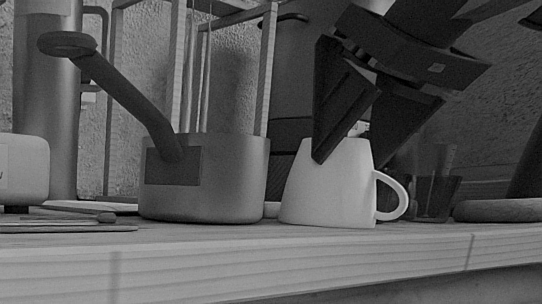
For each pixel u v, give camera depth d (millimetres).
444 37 387
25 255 220
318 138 441
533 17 350
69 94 627
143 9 897
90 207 517
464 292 557
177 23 606
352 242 350
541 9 349
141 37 906
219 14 744
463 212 648
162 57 933
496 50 1347
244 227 399
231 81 1036
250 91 1071
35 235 280
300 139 839
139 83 914
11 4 764
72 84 627
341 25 410
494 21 1353
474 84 1373
